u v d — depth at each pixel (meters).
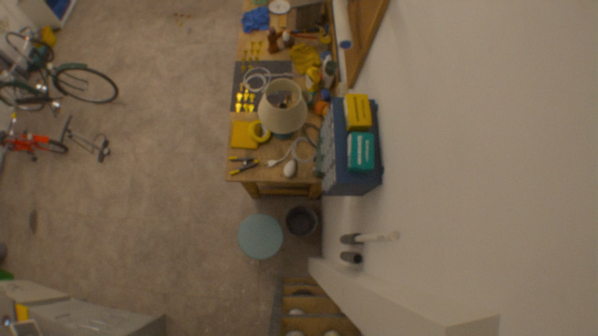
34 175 2.335
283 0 1.699
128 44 2.715
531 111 0.253
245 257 2.183
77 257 2.145
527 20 0.227
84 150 2.402
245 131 1.467
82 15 2.897
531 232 0.252
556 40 0.185
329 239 1.787
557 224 0.209
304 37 1.638
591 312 0.119
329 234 1.795
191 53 2.659
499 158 0.322
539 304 0.214
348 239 1.040
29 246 2.145
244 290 2.118
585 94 0.157
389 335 0.457
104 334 1.325
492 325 0.280
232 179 1.415
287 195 2.307
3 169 2.350
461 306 0.364
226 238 2.219
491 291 0.314
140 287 2.103
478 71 0.357
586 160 0.166
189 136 2.432
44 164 2.366
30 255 2.122
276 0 1.700
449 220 0.453
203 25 2.755
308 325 0.899
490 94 0.334
